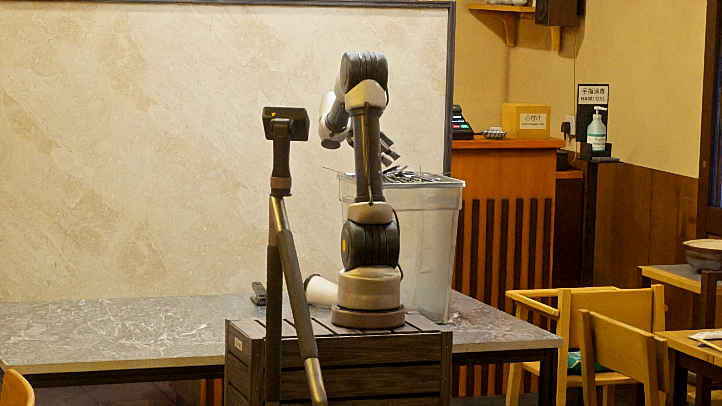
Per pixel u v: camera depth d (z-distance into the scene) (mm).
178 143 5325
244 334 4281
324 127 4752
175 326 4917
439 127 5599
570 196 8174
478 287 7033
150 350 4598
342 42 5458
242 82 5368
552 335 4924
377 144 4419
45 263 5235
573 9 8098
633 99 7758
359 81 4417
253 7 5351
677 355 5210
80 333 4790
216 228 5396
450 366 4370
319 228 5506
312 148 5467
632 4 7750
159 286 5358
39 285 5237
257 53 5372
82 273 5275
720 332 5169
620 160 7877
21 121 5161
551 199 7083
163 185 5325
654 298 5451
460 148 6887
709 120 7083
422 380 4354
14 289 5213
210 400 6696
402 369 4335
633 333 4820
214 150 5364
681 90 7380
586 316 5008
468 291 7020
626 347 4868
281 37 5391
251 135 5397
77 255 5264
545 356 4887
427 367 4354
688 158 7339
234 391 4379
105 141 5250
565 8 8083
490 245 7016
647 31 7633
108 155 5258
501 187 7015
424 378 4355
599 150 7157
